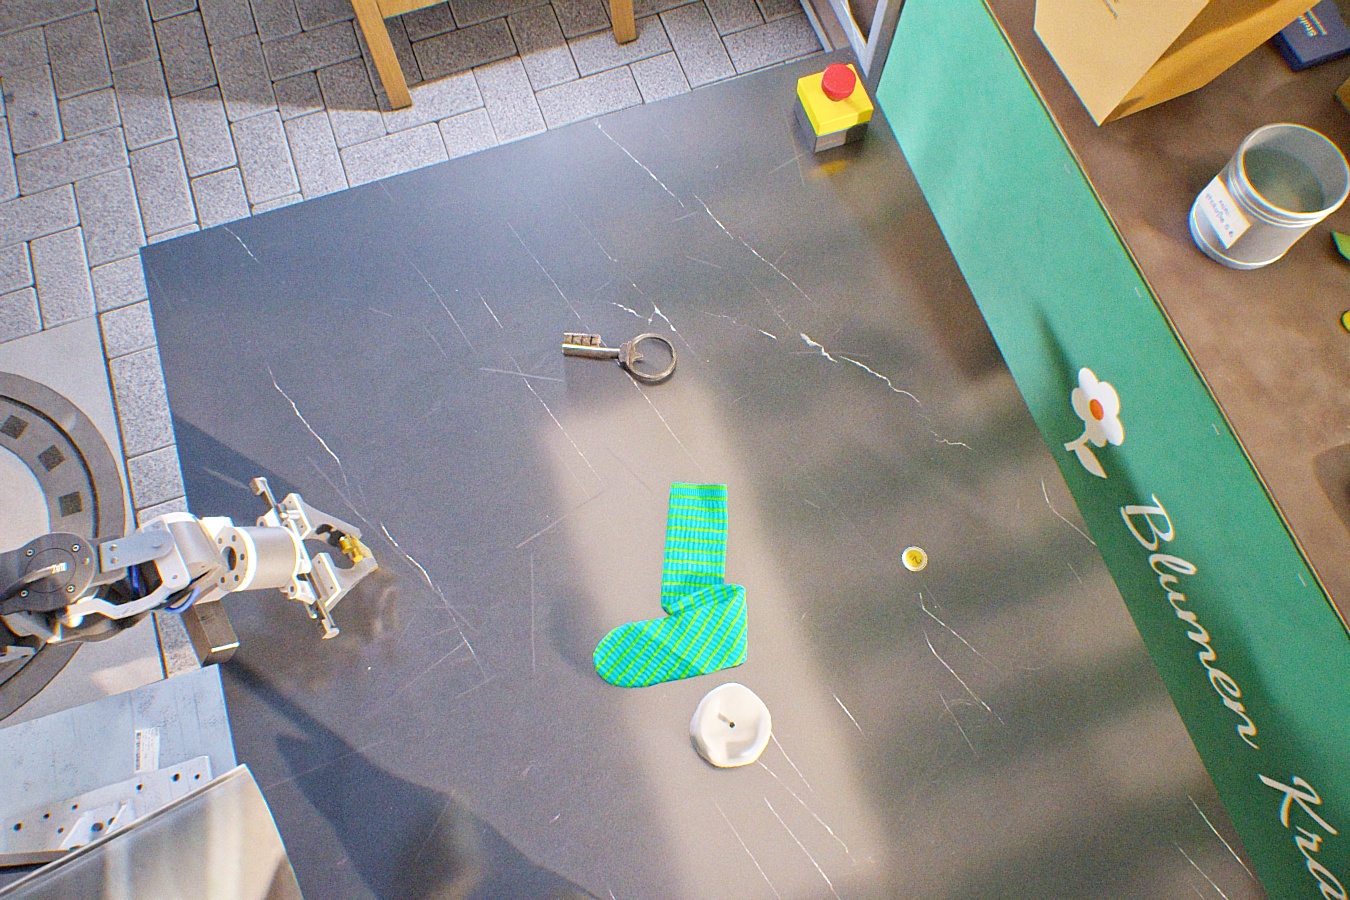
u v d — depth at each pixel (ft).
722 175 3.840
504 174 3.845
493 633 3.271
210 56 7.159
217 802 1.979
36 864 3.333
